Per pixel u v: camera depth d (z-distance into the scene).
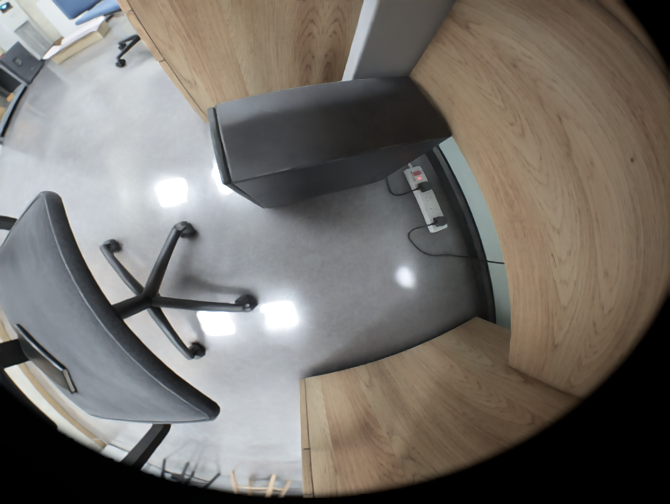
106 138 0.704
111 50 0.938
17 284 0.115
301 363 0.474
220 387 0.416
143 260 0.566
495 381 0.160
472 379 0.208
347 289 0.562
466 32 0.205
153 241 0.589
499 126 0.244
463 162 0.571
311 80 0.600
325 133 0.301
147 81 0.803
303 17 0.349
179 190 0.644
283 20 0.348
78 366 0.091
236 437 0.273
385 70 0.370
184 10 0.252
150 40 0.293
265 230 0.613
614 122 0.066
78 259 0.174
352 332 0.515
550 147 0.169
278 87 0.599
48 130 0.728
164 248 0.499
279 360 0.476
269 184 0.333
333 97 0.323
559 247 0.167
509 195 0.262
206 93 0.533
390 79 0.343
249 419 0.347
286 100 0.319
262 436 0.291
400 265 0.585
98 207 0.613
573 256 0.139
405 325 0.518
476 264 0.551
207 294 0.545
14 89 0.819
